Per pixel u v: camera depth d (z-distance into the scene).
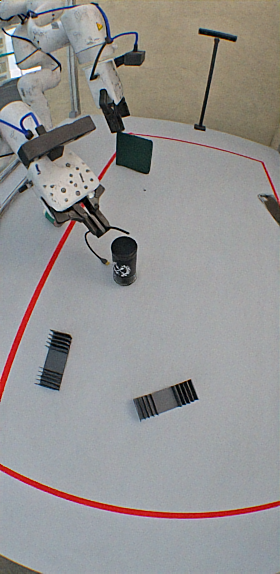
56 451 0.262
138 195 0.591
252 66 0.798
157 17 0.652
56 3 0.193
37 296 0.411
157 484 0.242
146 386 0.336
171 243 0.502
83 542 0.158
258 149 0.886
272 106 0.978
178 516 0.204
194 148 0.791
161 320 0.402
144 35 0.776
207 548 0.151
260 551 0.119
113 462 0.262
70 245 0.484
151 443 0.284
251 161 0.789
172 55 0.874
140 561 0.137
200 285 0.447
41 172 0.299
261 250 0.512
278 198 0.655
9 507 0.176
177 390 0.330
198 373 0.351
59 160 0.313
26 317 0.385
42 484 0.221
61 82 1.100
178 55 0.867
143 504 0.219
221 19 0.581
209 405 0.320
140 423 0.302
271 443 0.273
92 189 0.348
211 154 0.776
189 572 0.110
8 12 0.173
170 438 0.289
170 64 0.931
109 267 0.458
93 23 0.201
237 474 0.246
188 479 0.247
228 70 0.875
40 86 0.501
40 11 0.190
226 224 0.552
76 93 0.864
